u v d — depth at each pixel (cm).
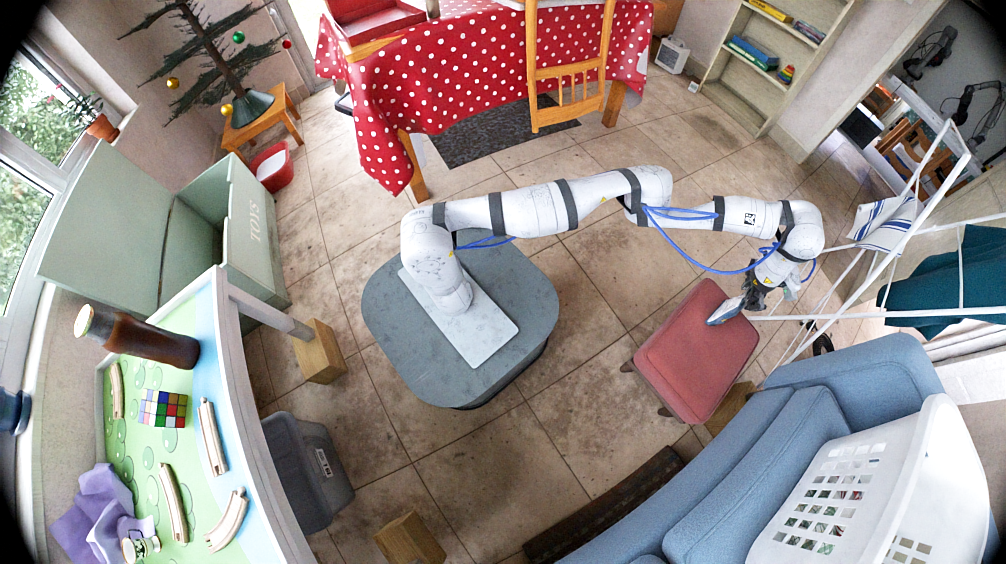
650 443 90.1
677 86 180.8
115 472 29.1
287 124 132.4
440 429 92.3
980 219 27.6
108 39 46.6
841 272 119.2
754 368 99.4
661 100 169.3
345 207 127.9
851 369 40.5
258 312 62.8
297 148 148.5
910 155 128.9
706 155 147.9
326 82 181.4
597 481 85.6
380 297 78.5
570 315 108.6
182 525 27.7
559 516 80.9
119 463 30.2
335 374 93.7
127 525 23.7
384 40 58.4
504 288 80.0
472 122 150.4
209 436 35.6
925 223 79.7
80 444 26.0
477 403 88.4
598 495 83.6
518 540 77.5
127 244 56.5
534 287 80.2
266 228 108.9
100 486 24.2
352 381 97.4
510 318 76.8
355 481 83.2
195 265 90.1
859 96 93.5
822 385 48.0
